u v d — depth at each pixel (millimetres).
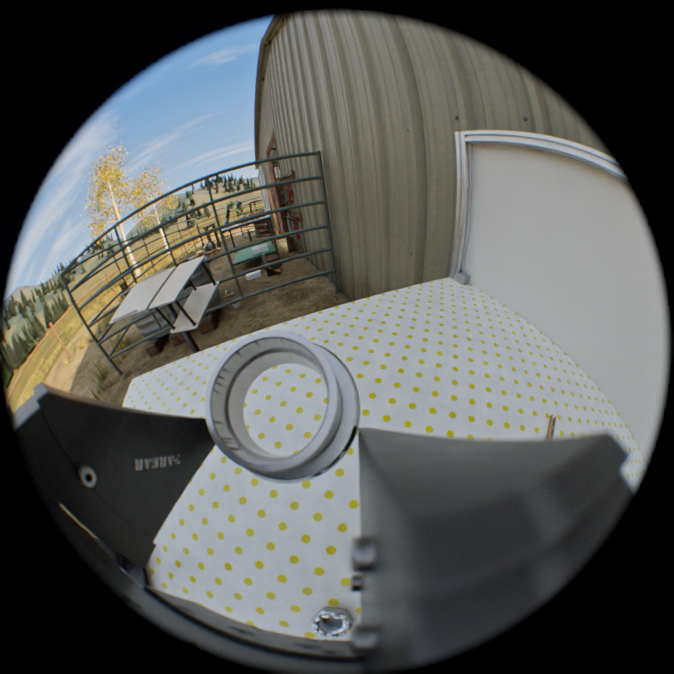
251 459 69
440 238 809
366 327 541
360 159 1035
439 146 529
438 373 398
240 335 1951
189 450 71
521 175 288
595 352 251
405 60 249
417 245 946
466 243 613
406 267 1135
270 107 2097
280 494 257
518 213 370
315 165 1638
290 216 3428
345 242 1734
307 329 564
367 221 1323
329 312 617
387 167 874
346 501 244
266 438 334
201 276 1881
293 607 113
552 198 239
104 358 2096
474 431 290
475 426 296
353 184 1252
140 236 1134
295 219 2872
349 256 1808
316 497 252
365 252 1512
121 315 836
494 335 458
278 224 5214
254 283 2977
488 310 545
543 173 219
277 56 802
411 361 434
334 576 156
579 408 235
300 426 348
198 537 185
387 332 517
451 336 477
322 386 412
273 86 1505
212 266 4533
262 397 405
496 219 455
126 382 1593
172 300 806
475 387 356
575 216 199
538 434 243
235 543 189
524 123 172
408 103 454
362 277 1684
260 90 2010
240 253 3932
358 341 503
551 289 364
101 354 2228
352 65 456
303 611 108
